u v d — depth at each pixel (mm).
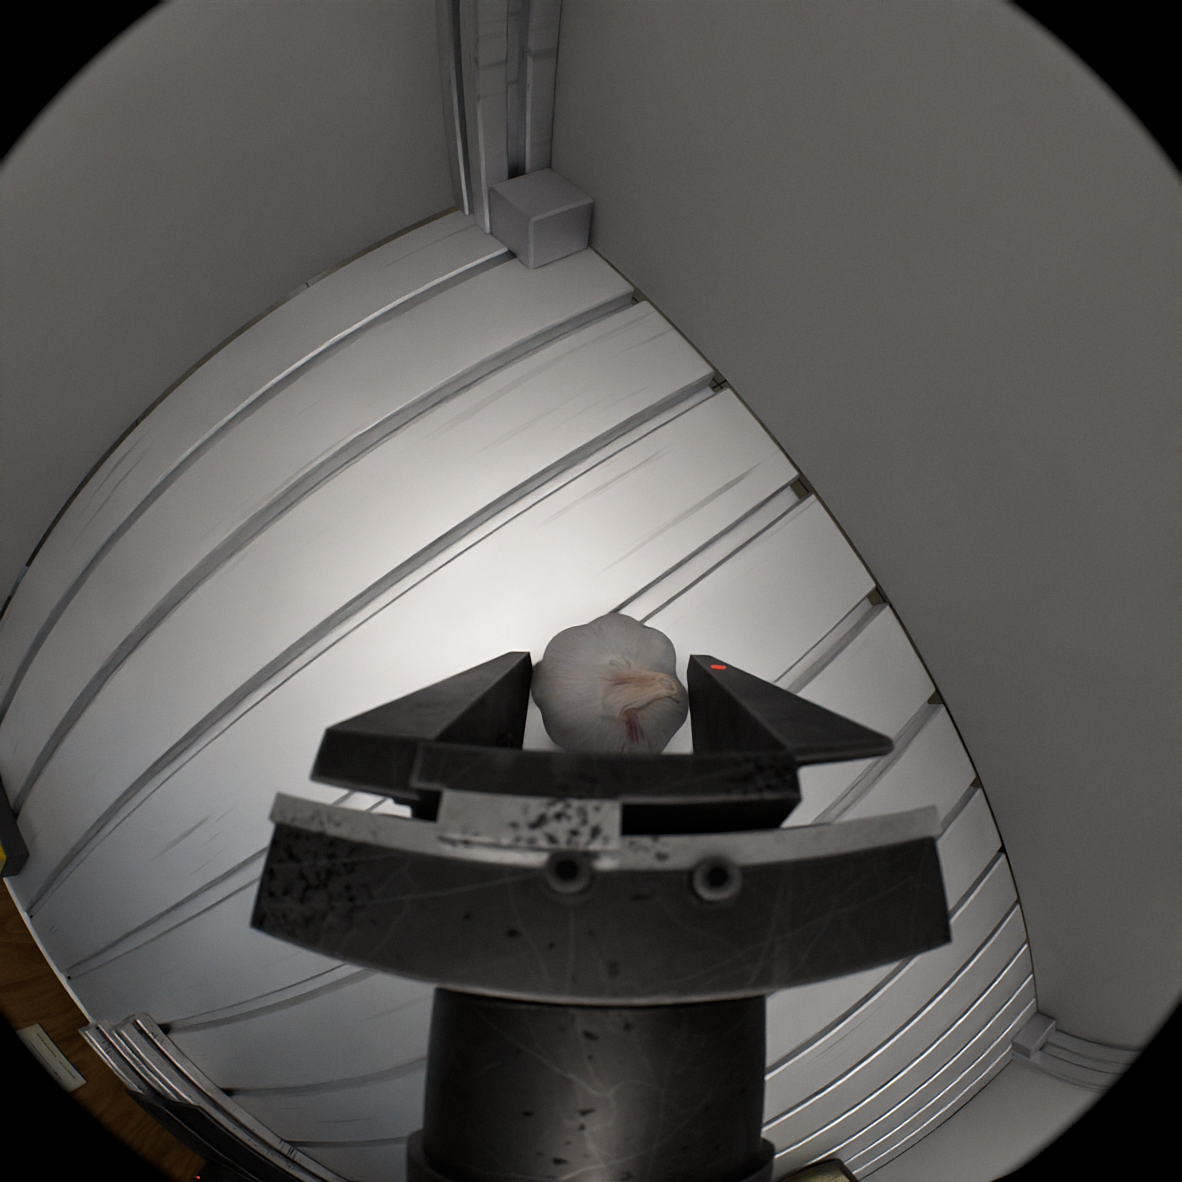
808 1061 155
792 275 140
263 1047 132
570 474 212
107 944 126
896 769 188
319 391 198
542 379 206
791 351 167
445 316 210
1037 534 109
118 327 133
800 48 61
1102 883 101
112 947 135
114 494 180
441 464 196
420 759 63
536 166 189
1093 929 103
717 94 98
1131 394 54
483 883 55
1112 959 75
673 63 96
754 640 193
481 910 52
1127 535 74
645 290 216
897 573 186
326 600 182
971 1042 153
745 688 110
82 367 129
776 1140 137
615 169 165
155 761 161
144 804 155
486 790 60
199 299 164
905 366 125
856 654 196
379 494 192
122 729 160
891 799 185
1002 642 144
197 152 90
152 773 164
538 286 217
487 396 203
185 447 188
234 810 162
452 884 55
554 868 54
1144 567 70
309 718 174
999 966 167
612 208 188
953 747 192
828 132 84
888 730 191
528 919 52
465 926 51
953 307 95
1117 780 95
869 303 121
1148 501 62
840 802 193
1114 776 97
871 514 182
